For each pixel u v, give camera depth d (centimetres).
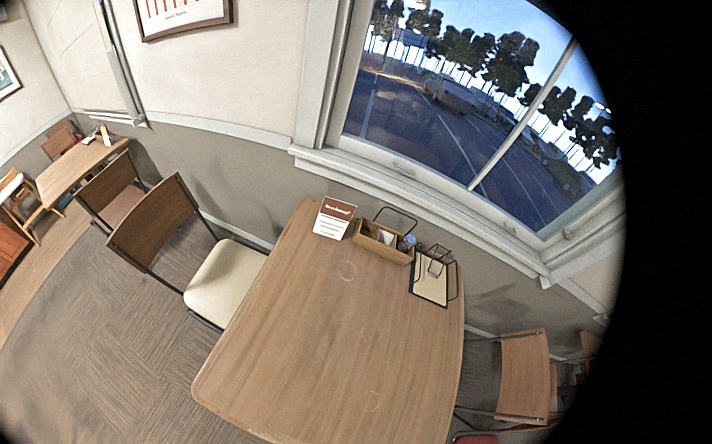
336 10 26.2
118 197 105.1
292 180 77.4
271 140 65.9
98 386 66.7
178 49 49.1
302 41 36.2
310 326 44.1
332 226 57.8
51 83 99.6
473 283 63.4
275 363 38.3
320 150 60.5
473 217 45.4
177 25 40.3
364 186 60.8
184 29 40.5
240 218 125.4
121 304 105.0
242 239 144.8
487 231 41.9
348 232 62.5
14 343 58.0
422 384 31.9
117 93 76.6
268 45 40.1
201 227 149.9
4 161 81.9
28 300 85.6
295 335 42.7
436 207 47.4
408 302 47.1
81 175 80.5
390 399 30.9
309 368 37.6
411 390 31.4
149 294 112.7
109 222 93.7
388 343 40.3
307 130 55.4
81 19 38.9
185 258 132.3
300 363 38.4
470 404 59.3
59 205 149.0
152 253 60.8
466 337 91.8
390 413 28.5
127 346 88.4
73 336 82.0
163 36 45.2
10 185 84.8
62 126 135.1
